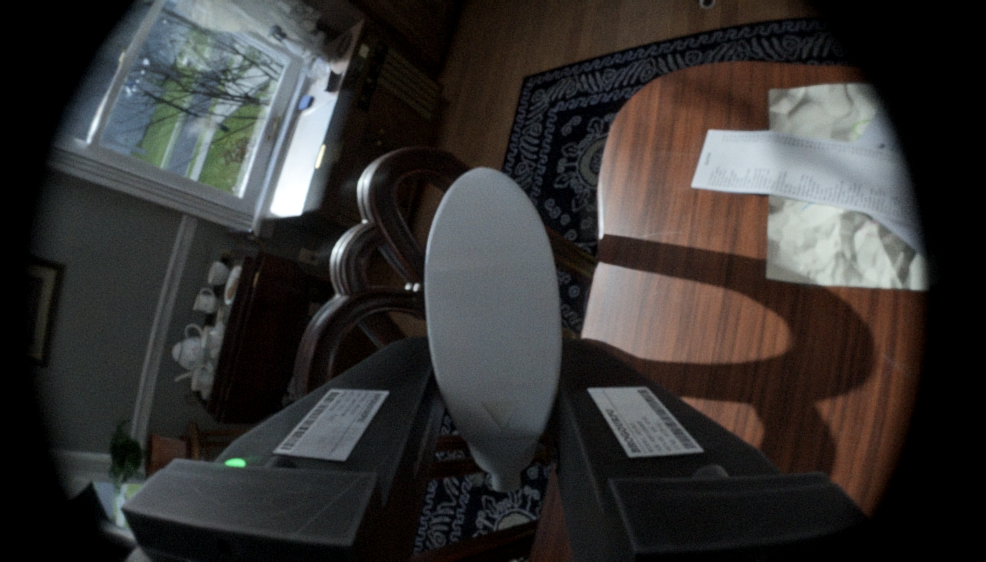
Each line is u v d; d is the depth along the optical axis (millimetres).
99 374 1426
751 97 387
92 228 1358
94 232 1366
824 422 295
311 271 2088
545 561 427
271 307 1461
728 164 392
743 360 349
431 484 1568
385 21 1815
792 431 310
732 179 386
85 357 1382
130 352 1512
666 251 418
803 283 328
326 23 1856
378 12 1765
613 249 459
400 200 1871
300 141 1715
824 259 319
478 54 2005
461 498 1458
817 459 292
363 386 94
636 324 423
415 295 464
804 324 321
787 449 309
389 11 1807
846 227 310
